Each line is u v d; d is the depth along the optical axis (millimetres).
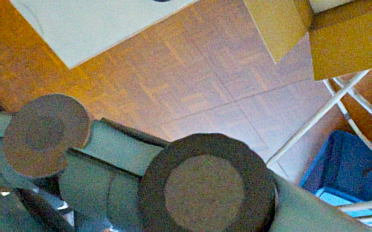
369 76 1493
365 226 65
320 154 1815
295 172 1971
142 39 1777
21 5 815
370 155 1640
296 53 1542
